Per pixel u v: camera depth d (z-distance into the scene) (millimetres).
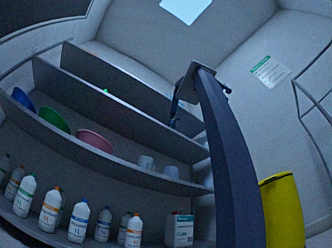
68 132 612
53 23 601
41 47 650
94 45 1539
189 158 1269
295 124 573
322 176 261
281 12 719
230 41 1550
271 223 310
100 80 1071
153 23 1501
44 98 715
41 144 574
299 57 567
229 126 270
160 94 1166
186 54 1878
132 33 1637
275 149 680
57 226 335
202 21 1392
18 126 463
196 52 1825
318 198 228
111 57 1629
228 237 133
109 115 881
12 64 388
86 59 890
